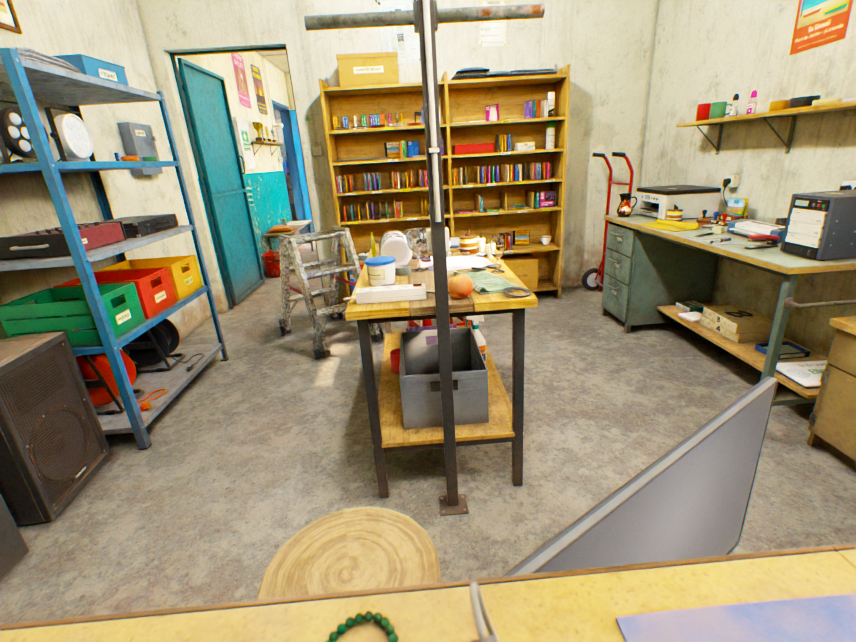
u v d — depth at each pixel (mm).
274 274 5107
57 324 1857
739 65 2565
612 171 3530
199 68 3718
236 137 4514
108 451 1979
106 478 1868
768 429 1910
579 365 2582
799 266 1599
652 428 1967
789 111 1999
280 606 393
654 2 3310
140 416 2020
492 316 3453
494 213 3490
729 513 1170
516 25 3311
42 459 1620
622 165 3707
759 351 2203
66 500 1706
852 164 1958
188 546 1500
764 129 2421
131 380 2262
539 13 1108
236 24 3209
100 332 1844
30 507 1602
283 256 2954
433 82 1119
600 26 3345
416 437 1598
